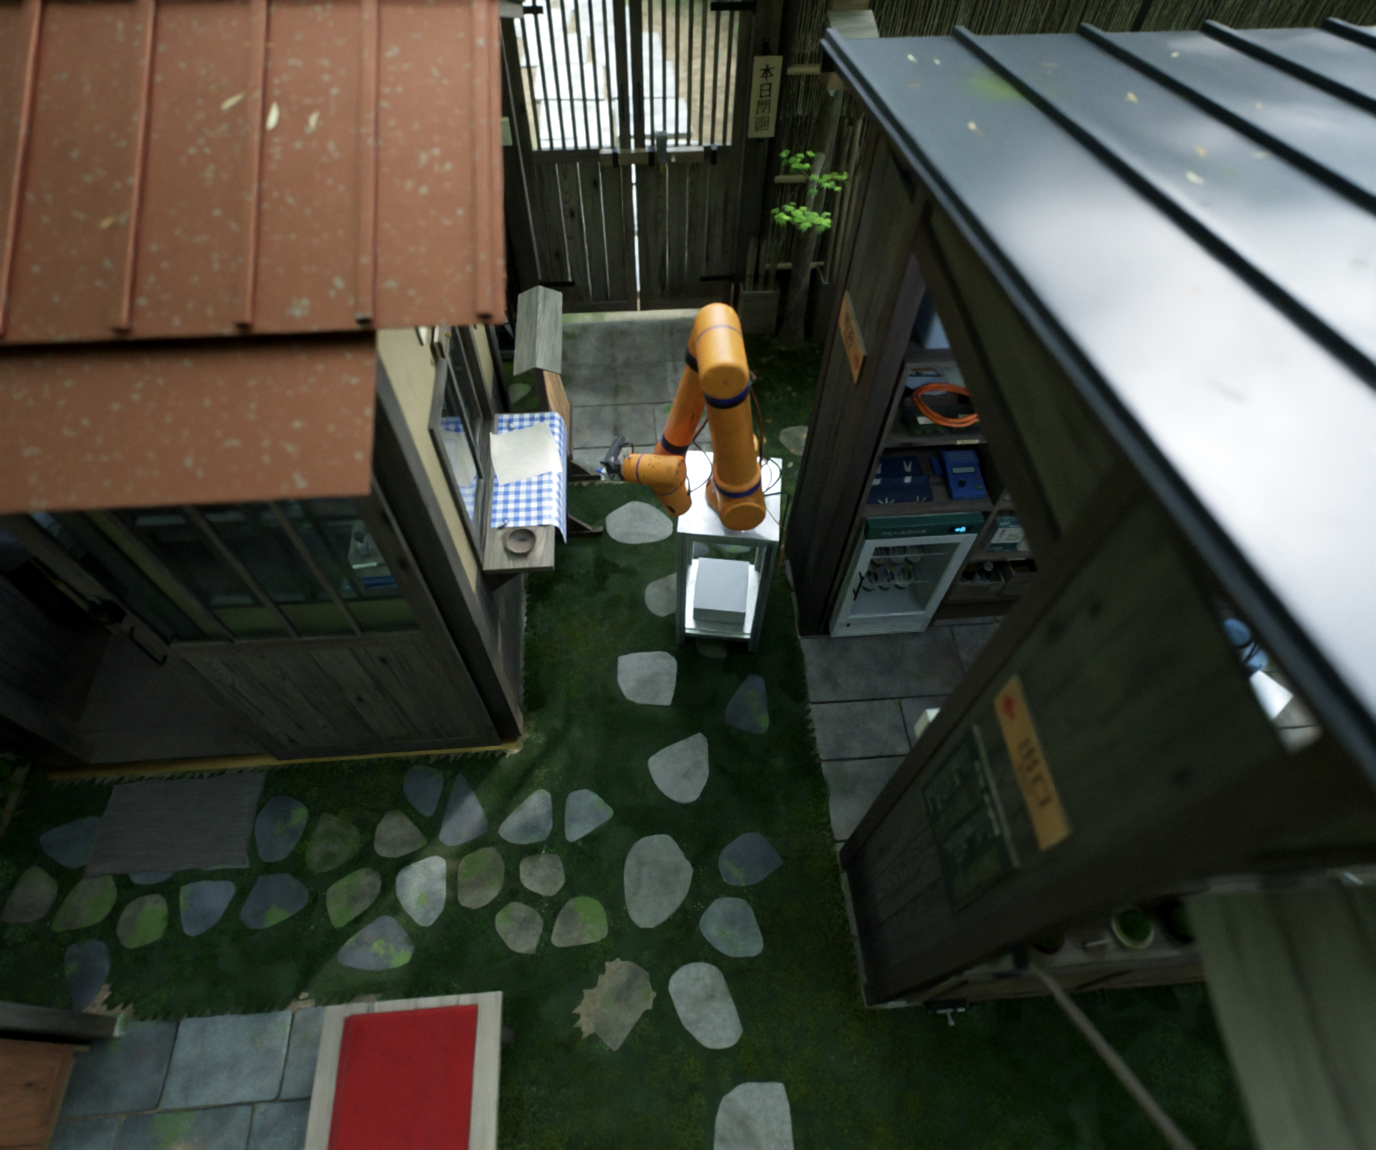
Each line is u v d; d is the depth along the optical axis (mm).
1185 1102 2643
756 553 3554
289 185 1536
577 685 3463
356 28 1618
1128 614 1163
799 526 3495
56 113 1548
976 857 1728
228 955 2848
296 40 1606
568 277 4576
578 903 2963
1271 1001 1088
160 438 1435
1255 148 1592
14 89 1534
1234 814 966
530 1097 2625
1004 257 1223
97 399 1454
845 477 2670
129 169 1509
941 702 3444
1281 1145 1021
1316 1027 1077
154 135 1546
